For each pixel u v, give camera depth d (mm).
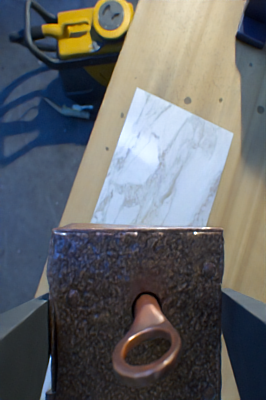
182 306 105
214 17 351
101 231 105
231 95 340
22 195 1263
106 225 116
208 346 105
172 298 105
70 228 104
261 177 328
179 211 327
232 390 306
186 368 104
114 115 343
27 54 1331
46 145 1281
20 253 1237
